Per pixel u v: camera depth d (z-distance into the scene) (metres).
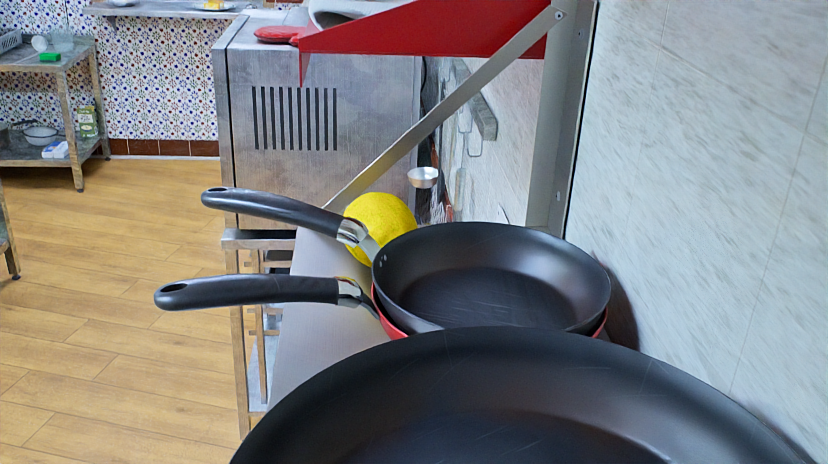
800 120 0.375
